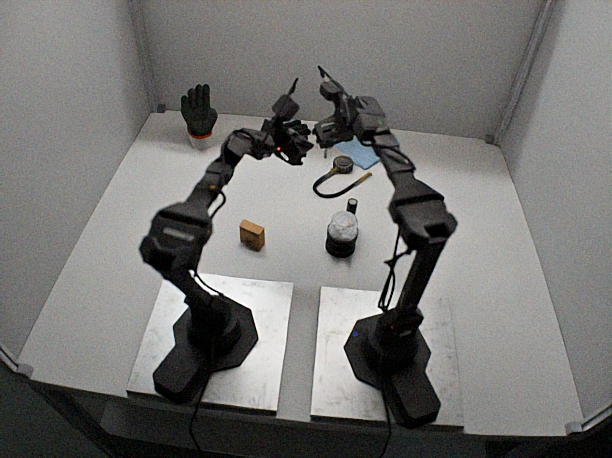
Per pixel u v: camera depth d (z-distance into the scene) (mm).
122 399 998
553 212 1256
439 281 1250
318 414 967
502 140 1690
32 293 1082
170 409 1036
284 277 1239
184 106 1507
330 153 1624
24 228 1028
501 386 1037
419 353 1067
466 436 970
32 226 1061
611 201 976
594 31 1063
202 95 1501
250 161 1574
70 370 1019
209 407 982
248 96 1706
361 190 1495
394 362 987
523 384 1040
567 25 1208
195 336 1001
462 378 1051
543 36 1367
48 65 1041
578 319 1068
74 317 1119
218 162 872
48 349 1051
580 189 1118
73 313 1127
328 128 1033
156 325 1100
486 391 1028
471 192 1514
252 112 1759
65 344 1065
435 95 1620
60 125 1137
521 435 953
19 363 992
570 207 1163
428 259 791
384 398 955
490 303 1204
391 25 1443
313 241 1333
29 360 1027
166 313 1125
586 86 1106
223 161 846
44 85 1038
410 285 845
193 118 1539
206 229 735
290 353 1084
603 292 975
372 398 996
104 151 1412
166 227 732
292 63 1586
